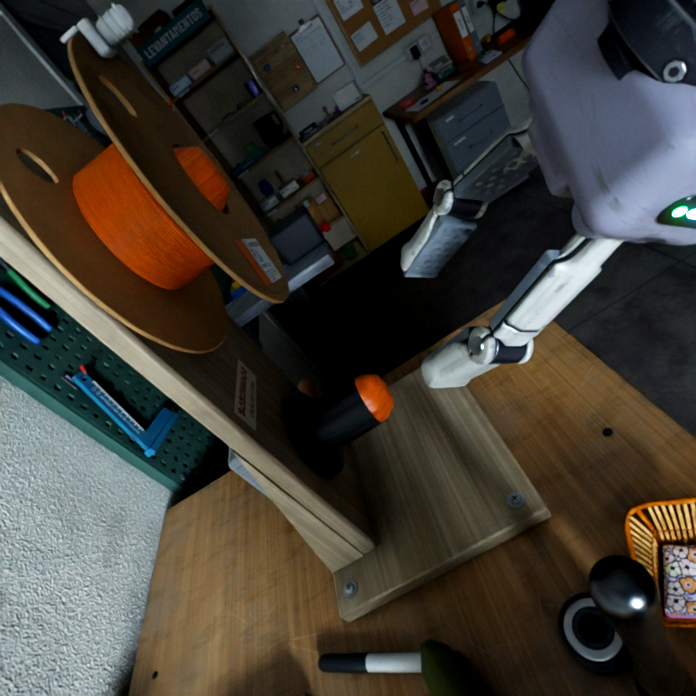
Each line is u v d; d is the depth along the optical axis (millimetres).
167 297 289
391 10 2572
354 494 449
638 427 382
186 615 521
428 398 530
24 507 529
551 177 93
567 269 100
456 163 2509
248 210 374
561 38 84
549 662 301
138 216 249
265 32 2531
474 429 460
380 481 481
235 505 618
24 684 421
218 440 973
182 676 462
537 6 2374
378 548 424
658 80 66
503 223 2466
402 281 2641
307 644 412
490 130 2443
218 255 226
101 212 248
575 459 395
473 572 375
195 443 895
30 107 265
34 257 225
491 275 2185
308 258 434
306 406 429
